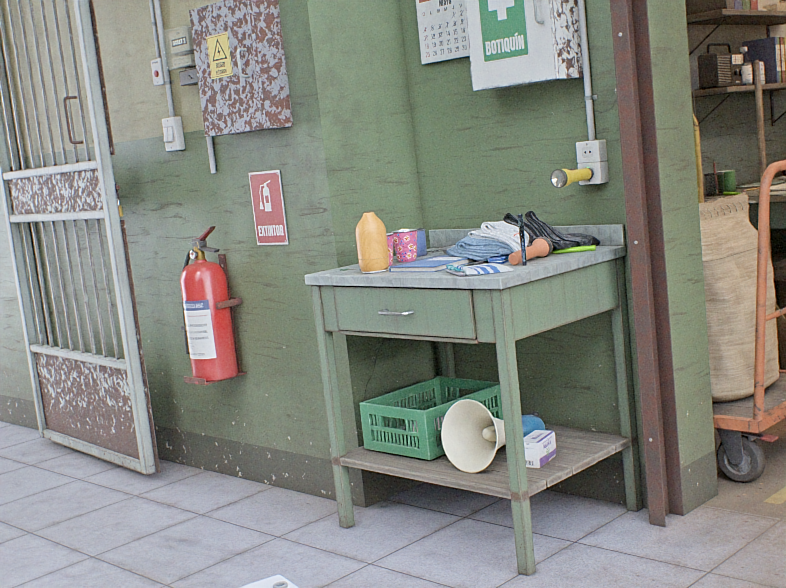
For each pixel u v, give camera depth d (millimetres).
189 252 3634
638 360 2908
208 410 3901
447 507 3293
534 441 2877
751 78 4769
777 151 5380
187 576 2964
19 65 4186
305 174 3293
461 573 2781
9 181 4465
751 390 3322
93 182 3852
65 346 4594
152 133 3842
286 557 3025
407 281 2819
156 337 4065
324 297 3092
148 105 3829
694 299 3027
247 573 2938
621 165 2958
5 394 5108
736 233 3383
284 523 3308
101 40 3971
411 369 3506
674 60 2920
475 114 3291
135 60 3837
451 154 3388
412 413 3042
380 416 3144
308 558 2999
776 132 5368
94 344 4107
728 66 4596
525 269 2694
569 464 2876
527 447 2878
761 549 2727
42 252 4592
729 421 3151
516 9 2941
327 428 3435
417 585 2736
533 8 2902
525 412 3359
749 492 3141
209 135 3403
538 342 3274
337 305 3049
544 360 3269
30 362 4591
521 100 3159
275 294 3503
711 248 3255
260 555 3062
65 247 4132
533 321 2714
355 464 3125
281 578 690
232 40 3237
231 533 3270
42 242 4576
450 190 3418
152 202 3921
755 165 5213
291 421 3562
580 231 3070
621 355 3020
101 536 3372
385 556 2953
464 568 2812
